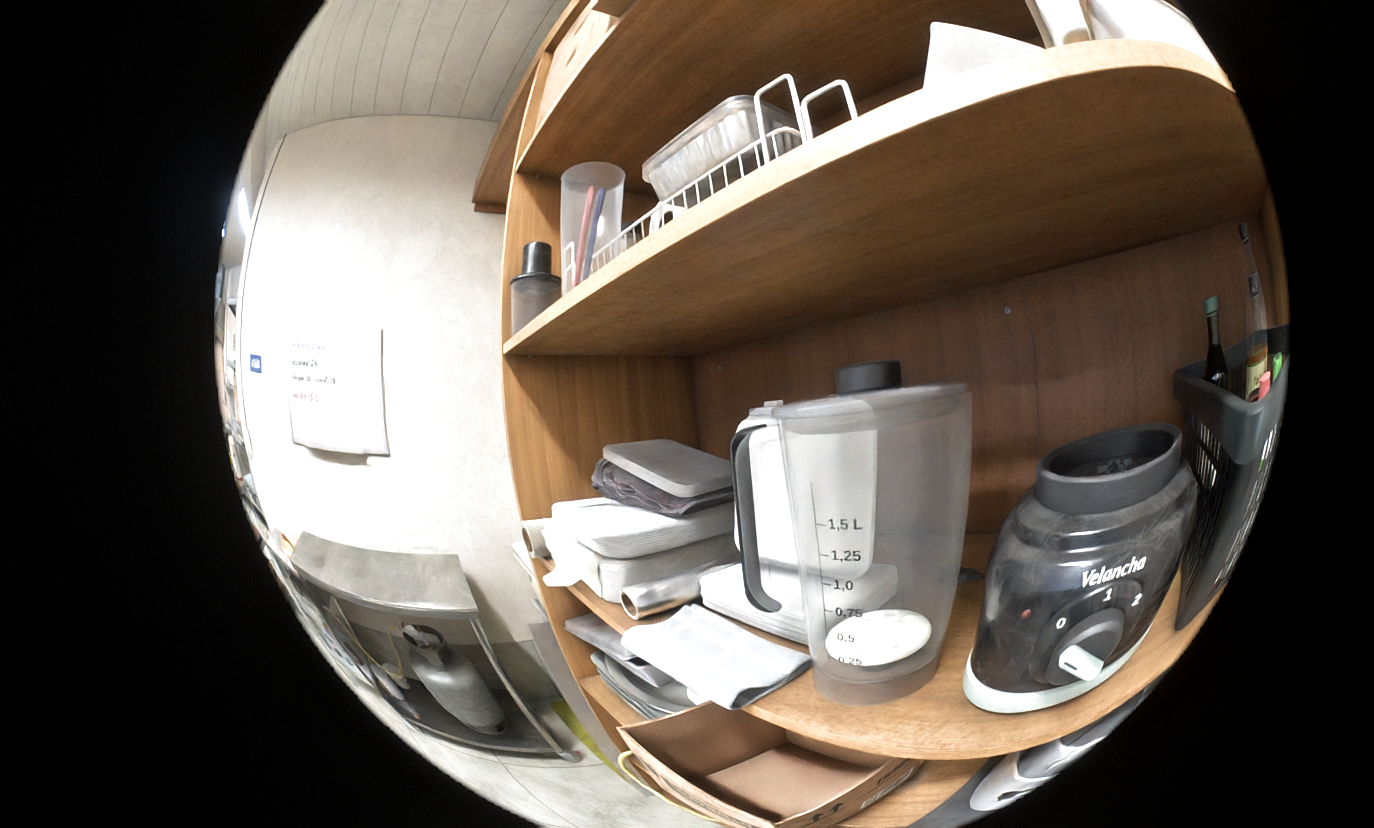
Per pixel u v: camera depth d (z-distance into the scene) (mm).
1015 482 505
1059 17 156
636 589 421
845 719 194
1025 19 394
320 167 814
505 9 950
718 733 362
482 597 1219
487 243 1604
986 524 528
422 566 907
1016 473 506
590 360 863
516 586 1363
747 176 254
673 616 391
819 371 779
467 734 364
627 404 905
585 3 715
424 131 1342
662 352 932
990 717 127
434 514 1197
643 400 935
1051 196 246
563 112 635
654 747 296
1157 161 149
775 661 291
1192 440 199
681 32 501
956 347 595
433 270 1399
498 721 600
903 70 610
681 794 197
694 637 348
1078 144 167
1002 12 399
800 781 281
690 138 465
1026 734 72
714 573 463
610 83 590
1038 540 172
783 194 246
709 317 597
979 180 230
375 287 1168
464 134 1519
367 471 993
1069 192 235
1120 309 397
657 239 323
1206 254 244
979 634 190
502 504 1448
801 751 384
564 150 758
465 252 1521
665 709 439
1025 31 426
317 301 890
